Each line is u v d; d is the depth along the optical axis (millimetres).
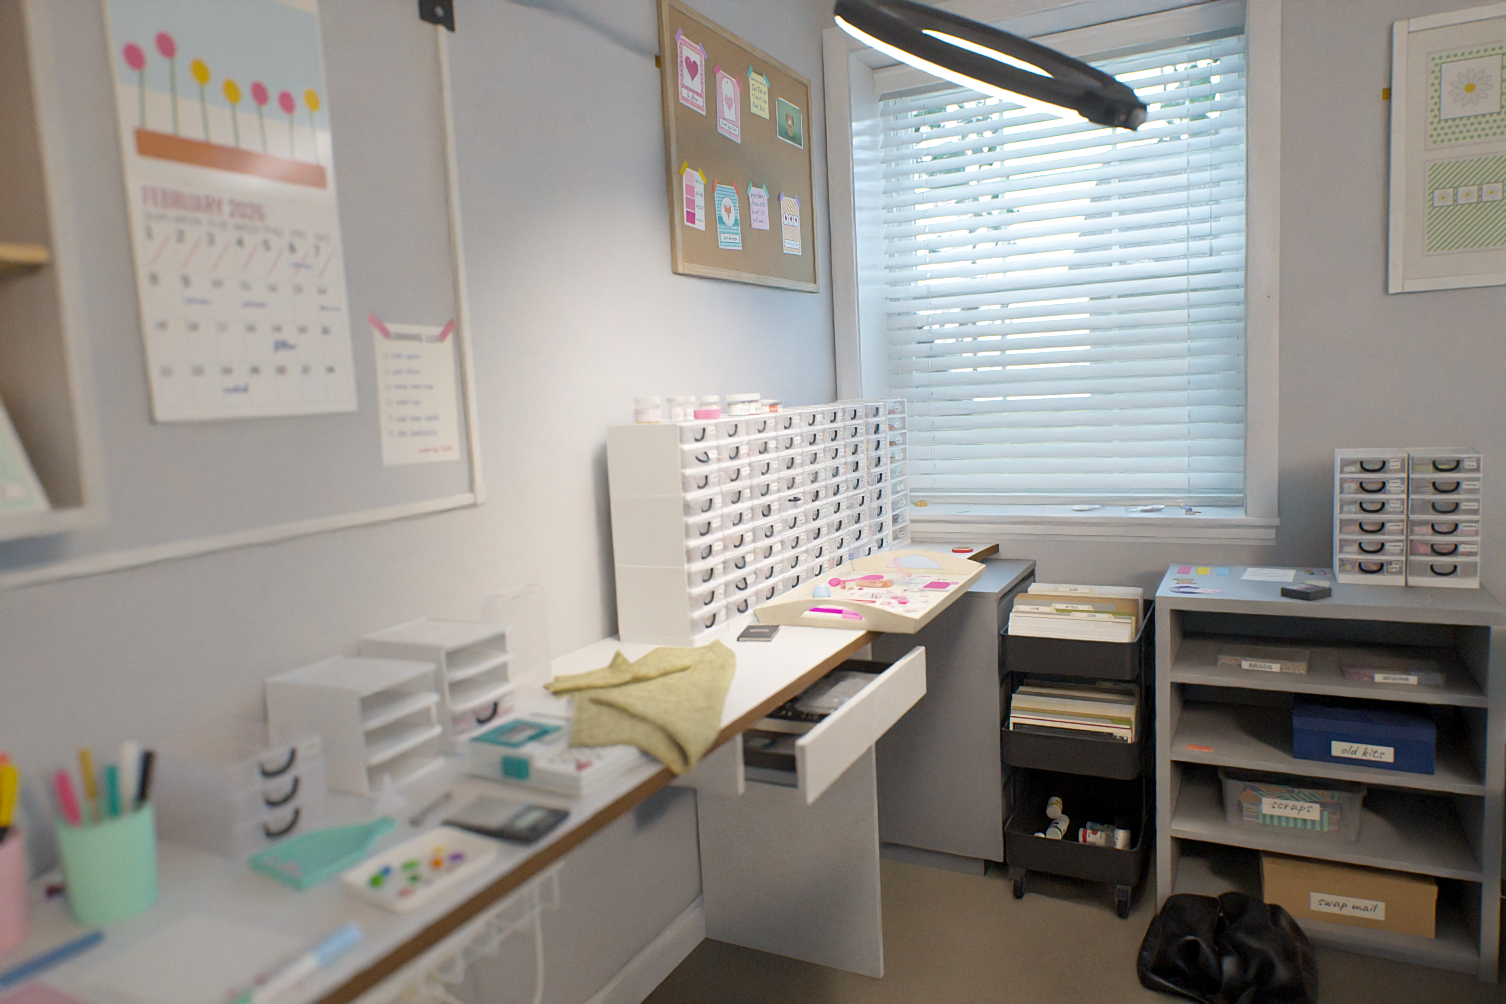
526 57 1682
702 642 1802
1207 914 1994
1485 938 1903
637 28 1974
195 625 1171
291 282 1273
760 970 2071
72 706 1051
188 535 1163
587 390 1837
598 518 1869
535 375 1707
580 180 1815
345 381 1347
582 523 1826
